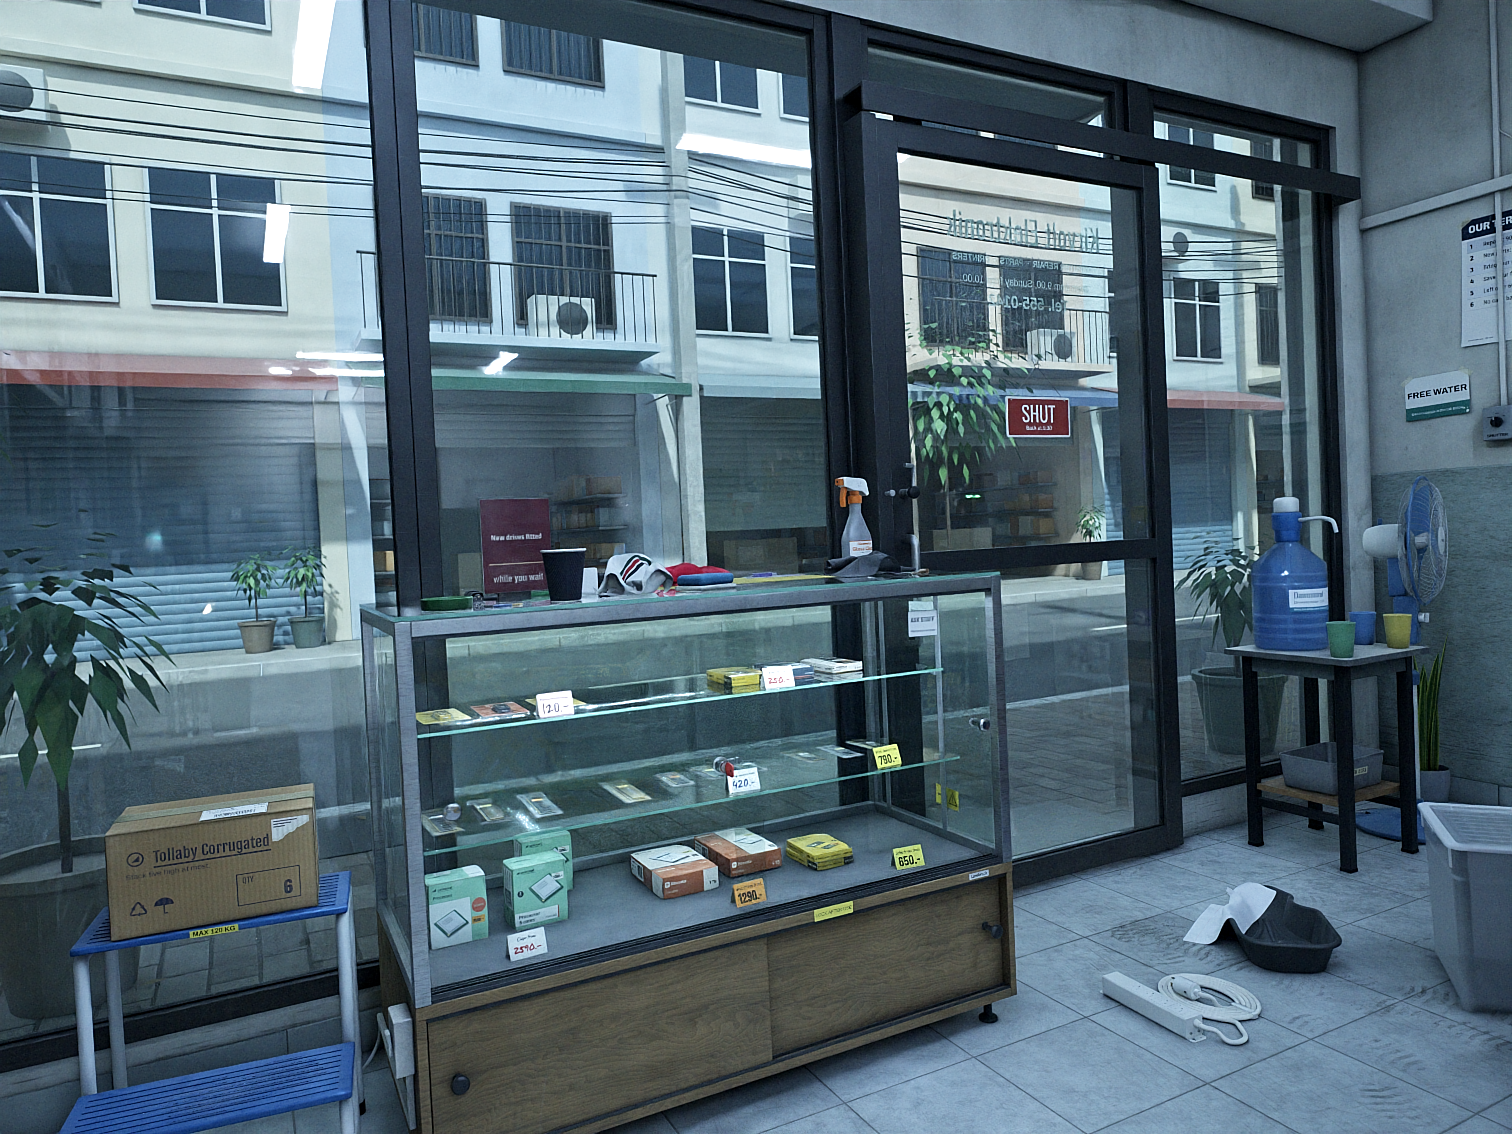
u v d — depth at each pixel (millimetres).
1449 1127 1692
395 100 2176
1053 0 3010
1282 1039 1996
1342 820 2890
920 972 2028
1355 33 3516
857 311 2659
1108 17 3113
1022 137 2831
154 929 1598
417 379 2197
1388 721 3713
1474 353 3392
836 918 1913
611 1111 1712
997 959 2119
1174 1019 2035
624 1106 1722
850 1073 1946
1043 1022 2108
